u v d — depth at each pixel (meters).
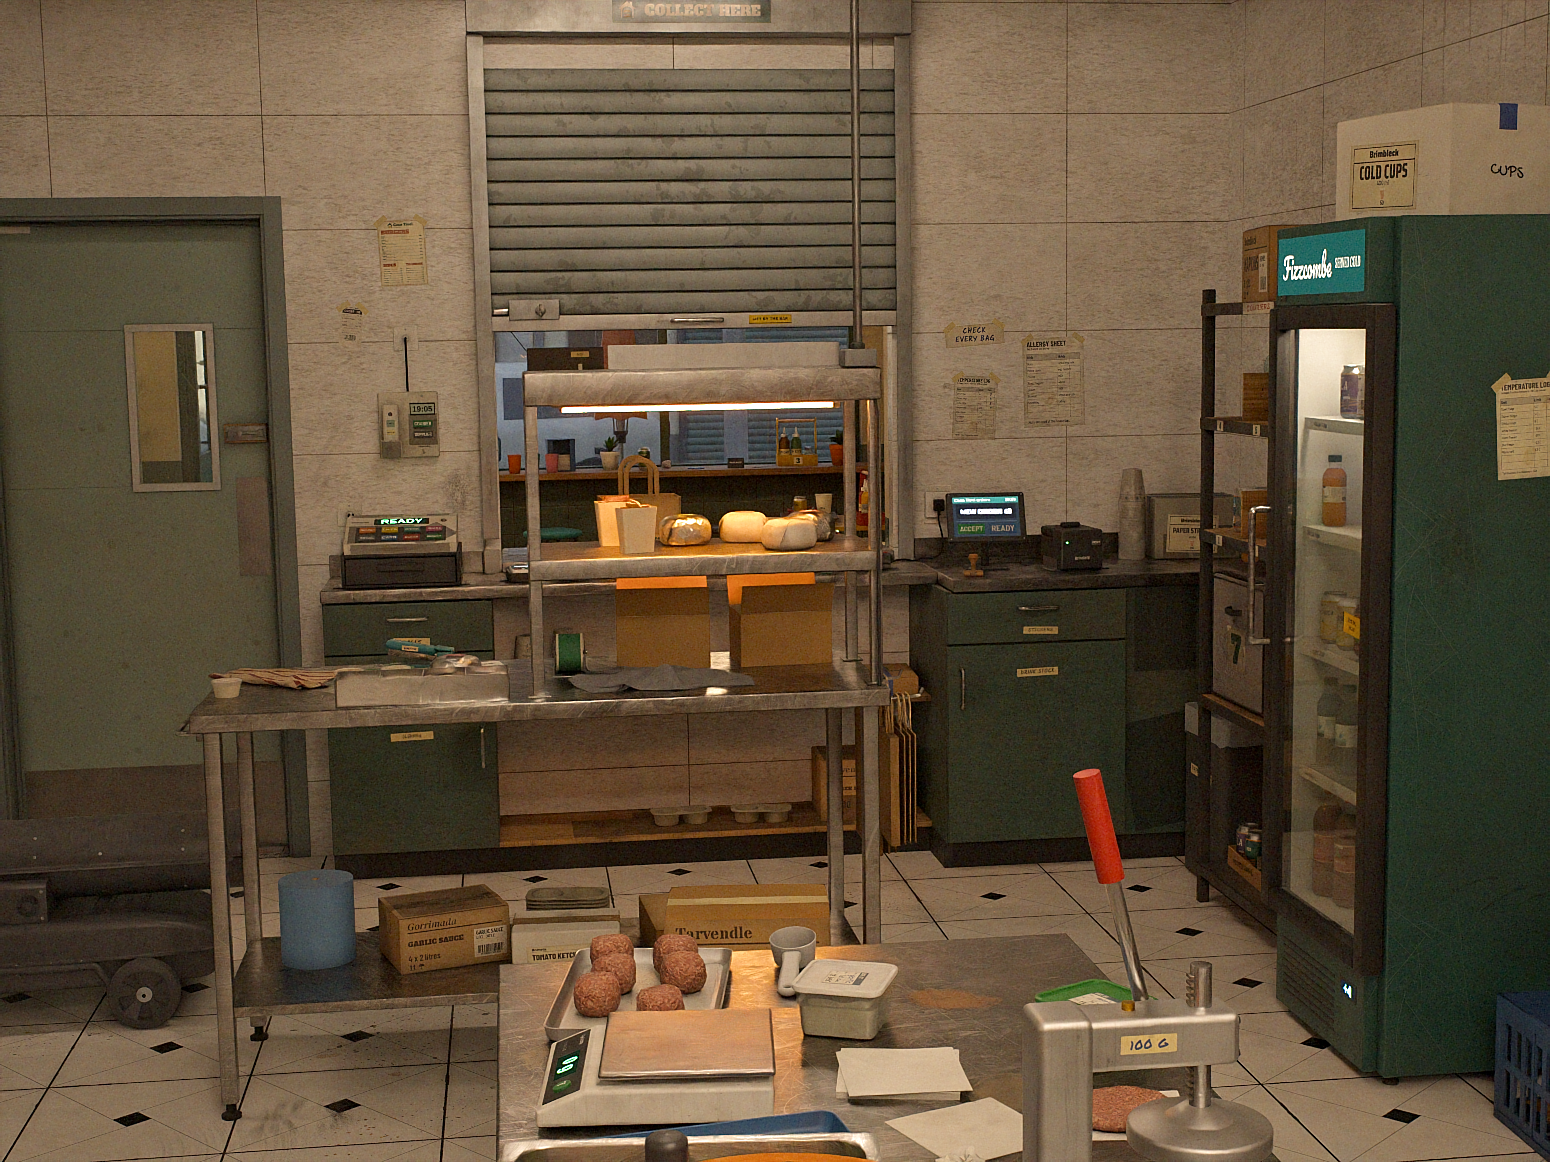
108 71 6.220
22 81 6.191
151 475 10.796
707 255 6.483
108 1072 4.666
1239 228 6.640
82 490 6.468
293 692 4.481
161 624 6.552
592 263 6.438
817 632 4.748
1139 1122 1.757
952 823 6.242
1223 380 6.807
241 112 6.286
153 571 6.528
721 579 6.279
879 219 6.545
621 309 6.470
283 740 6.648
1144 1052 1.716
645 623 4.701
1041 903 5.915
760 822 6.503
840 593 6.721
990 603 6.174
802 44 6.488
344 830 6.217
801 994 2.440
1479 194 4.312
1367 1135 4.186
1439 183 4.312
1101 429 6.771
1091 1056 1.708
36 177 6.230
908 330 6.578
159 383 10.744
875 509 4.423
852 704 4.405
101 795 6.591
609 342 12.731
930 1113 2.060
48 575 6.486
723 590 6.285
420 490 6.499
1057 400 6.738
